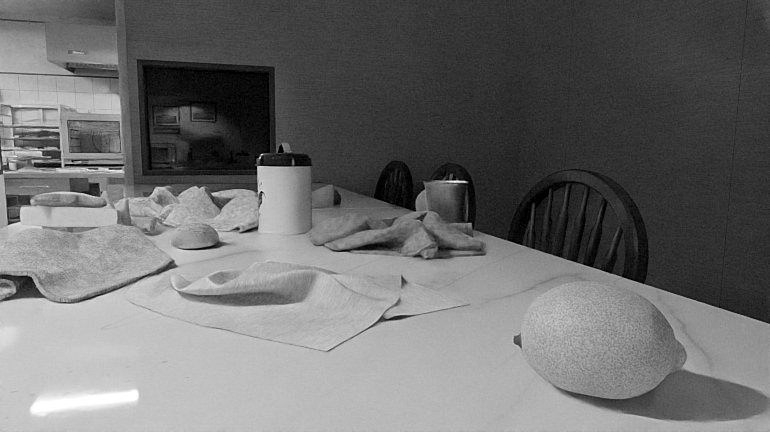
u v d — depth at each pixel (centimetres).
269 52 258.3
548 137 276.5
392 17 273.5
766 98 163.9
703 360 39.3
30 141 640.2
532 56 288.9
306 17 261.2
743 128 171.6
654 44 206.3
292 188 97.2
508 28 292.9
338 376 36.0
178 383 34.7
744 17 170.2
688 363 38.7
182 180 254.2
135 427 29.1
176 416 30.3
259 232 100.1
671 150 199.8
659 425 29.8
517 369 37.4
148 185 238.5
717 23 179.6
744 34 170.3
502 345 42.1
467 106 291.7
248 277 51.6
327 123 270.7
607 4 231.0
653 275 210.0
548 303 32.7
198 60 249.6
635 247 102.4
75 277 57.6
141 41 241.7
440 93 286.2
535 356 32.4
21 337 43.0
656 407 31.9
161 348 40.8
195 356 39.3
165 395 32.9
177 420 29.9
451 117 289.8
